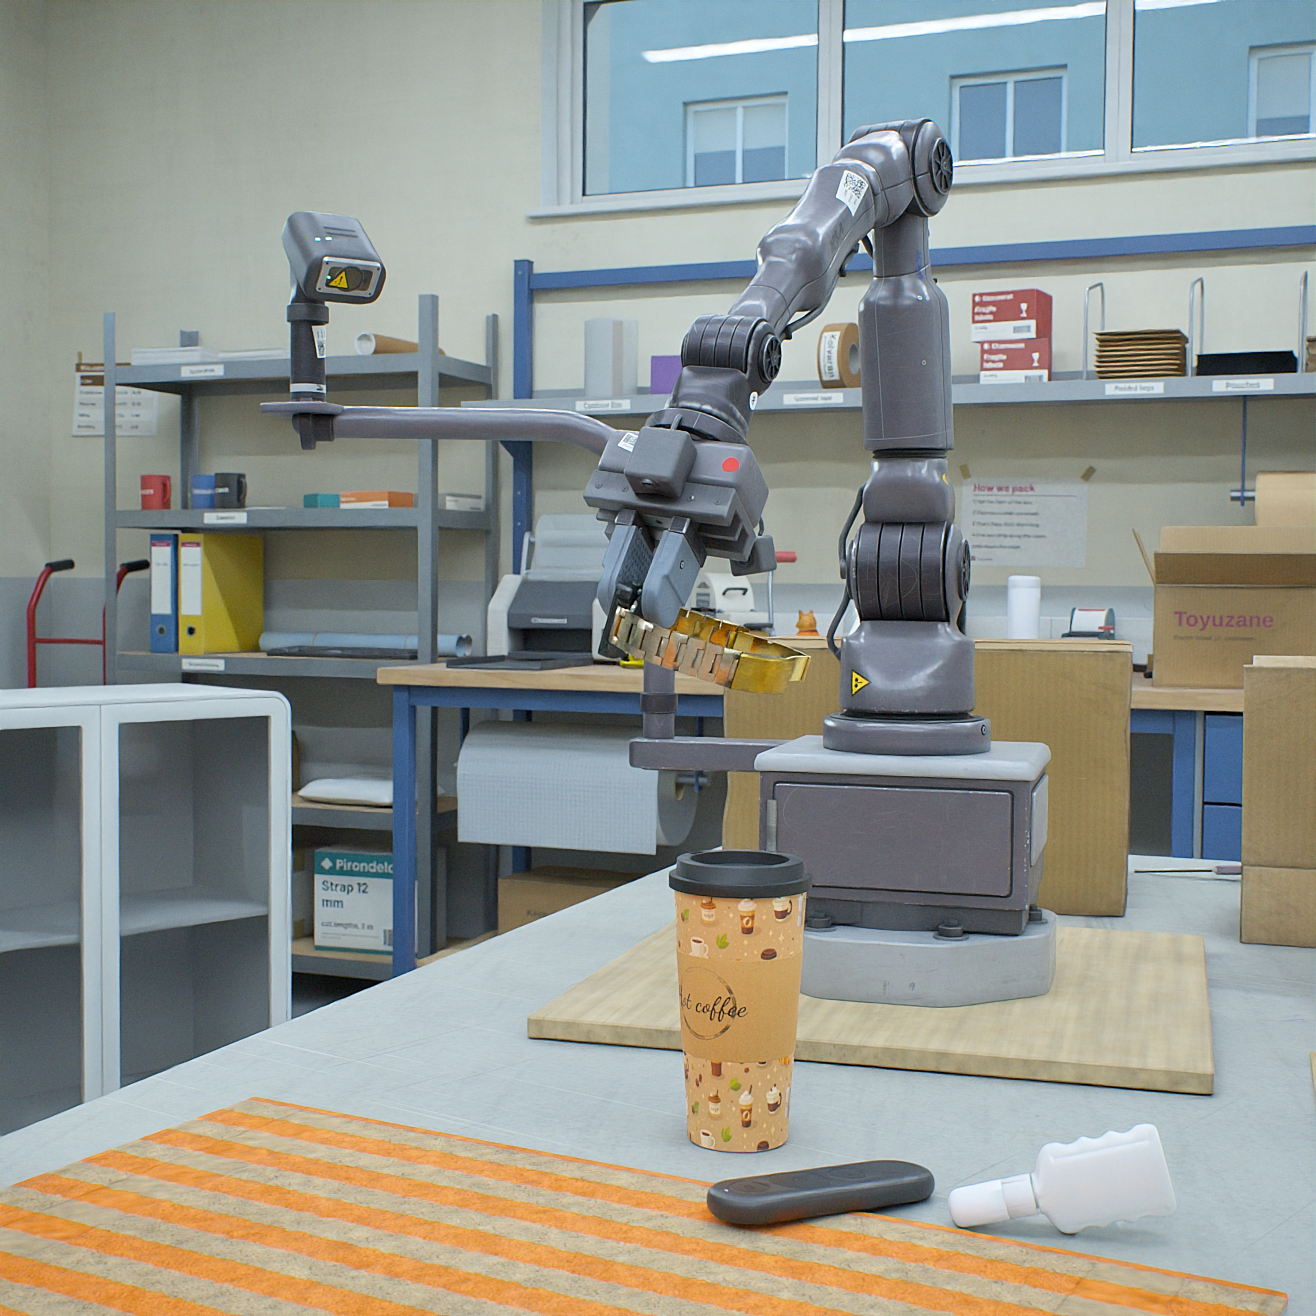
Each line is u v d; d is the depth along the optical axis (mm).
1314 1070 1175
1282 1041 1256
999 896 1304
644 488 1065
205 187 5049
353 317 4888
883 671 1351
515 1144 1013
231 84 5005
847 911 1340
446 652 4620
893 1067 1174
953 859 1308
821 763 1334
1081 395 3838
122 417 5178
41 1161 977
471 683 3955
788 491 4450
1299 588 3436
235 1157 974
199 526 4634
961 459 4287
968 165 4378
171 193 5092
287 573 4996
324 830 4983
